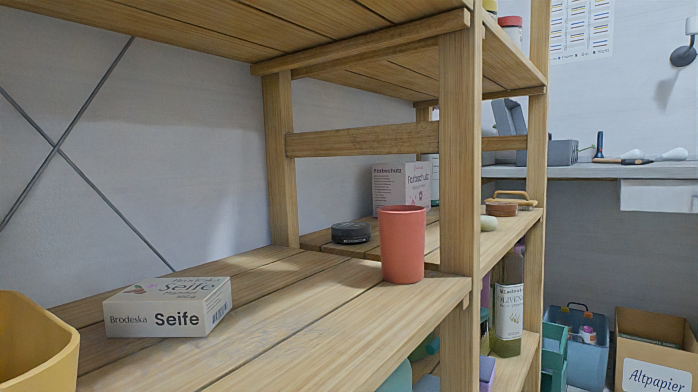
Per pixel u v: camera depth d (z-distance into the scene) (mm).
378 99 946
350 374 247
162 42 464
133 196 463
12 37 364
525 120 1867
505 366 820
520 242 1632
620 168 1240
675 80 1520
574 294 1830
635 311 1572
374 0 360
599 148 1639
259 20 402
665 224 1593
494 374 777
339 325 320
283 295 394
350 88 842
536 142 914
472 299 437
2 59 358
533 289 959
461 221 433
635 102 1604
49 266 396
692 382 1237
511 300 832
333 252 595
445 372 469
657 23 1532
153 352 285
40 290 390
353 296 386
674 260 1590
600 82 1668
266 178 644
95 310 371
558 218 1832
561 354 1100
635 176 1219
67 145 405
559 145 1406
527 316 976
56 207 399
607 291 1747
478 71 414
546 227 1869
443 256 452
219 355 277
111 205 434
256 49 507
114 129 442
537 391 983
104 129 434
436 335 970
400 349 283
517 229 683
